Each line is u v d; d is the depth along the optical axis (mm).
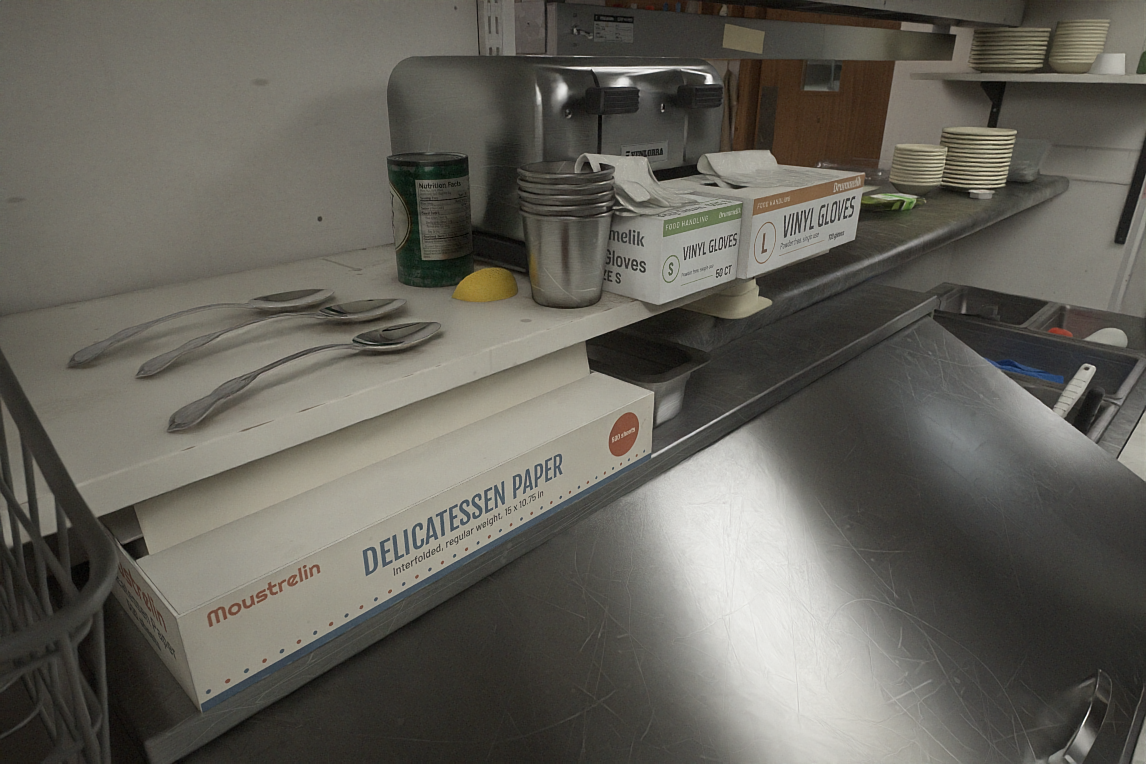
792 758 541
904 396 955
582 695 520
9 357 510
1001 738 619
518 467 540
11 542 343
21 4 560
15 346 529
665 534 651
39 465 220
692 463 728
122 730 437
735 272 697
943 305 1475
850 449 834
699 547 654
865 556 718
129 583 442
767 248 714
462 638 519
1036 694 667
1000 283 2290
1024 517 856
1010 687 662
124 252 656
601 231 594
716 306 929
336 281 689
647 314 657
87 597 187
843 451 826
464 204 661
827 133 3858
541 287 612
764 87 4020
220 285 675
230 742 427
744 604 626
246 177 714
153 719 402
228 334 554
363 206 813
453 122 708
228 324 575
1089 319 2039
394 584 483
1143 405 1480
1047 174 2114
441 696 486
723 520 687
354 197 802
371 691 473
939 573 738
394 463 526
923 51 1843
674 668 560
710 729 535
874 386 947
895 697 611
